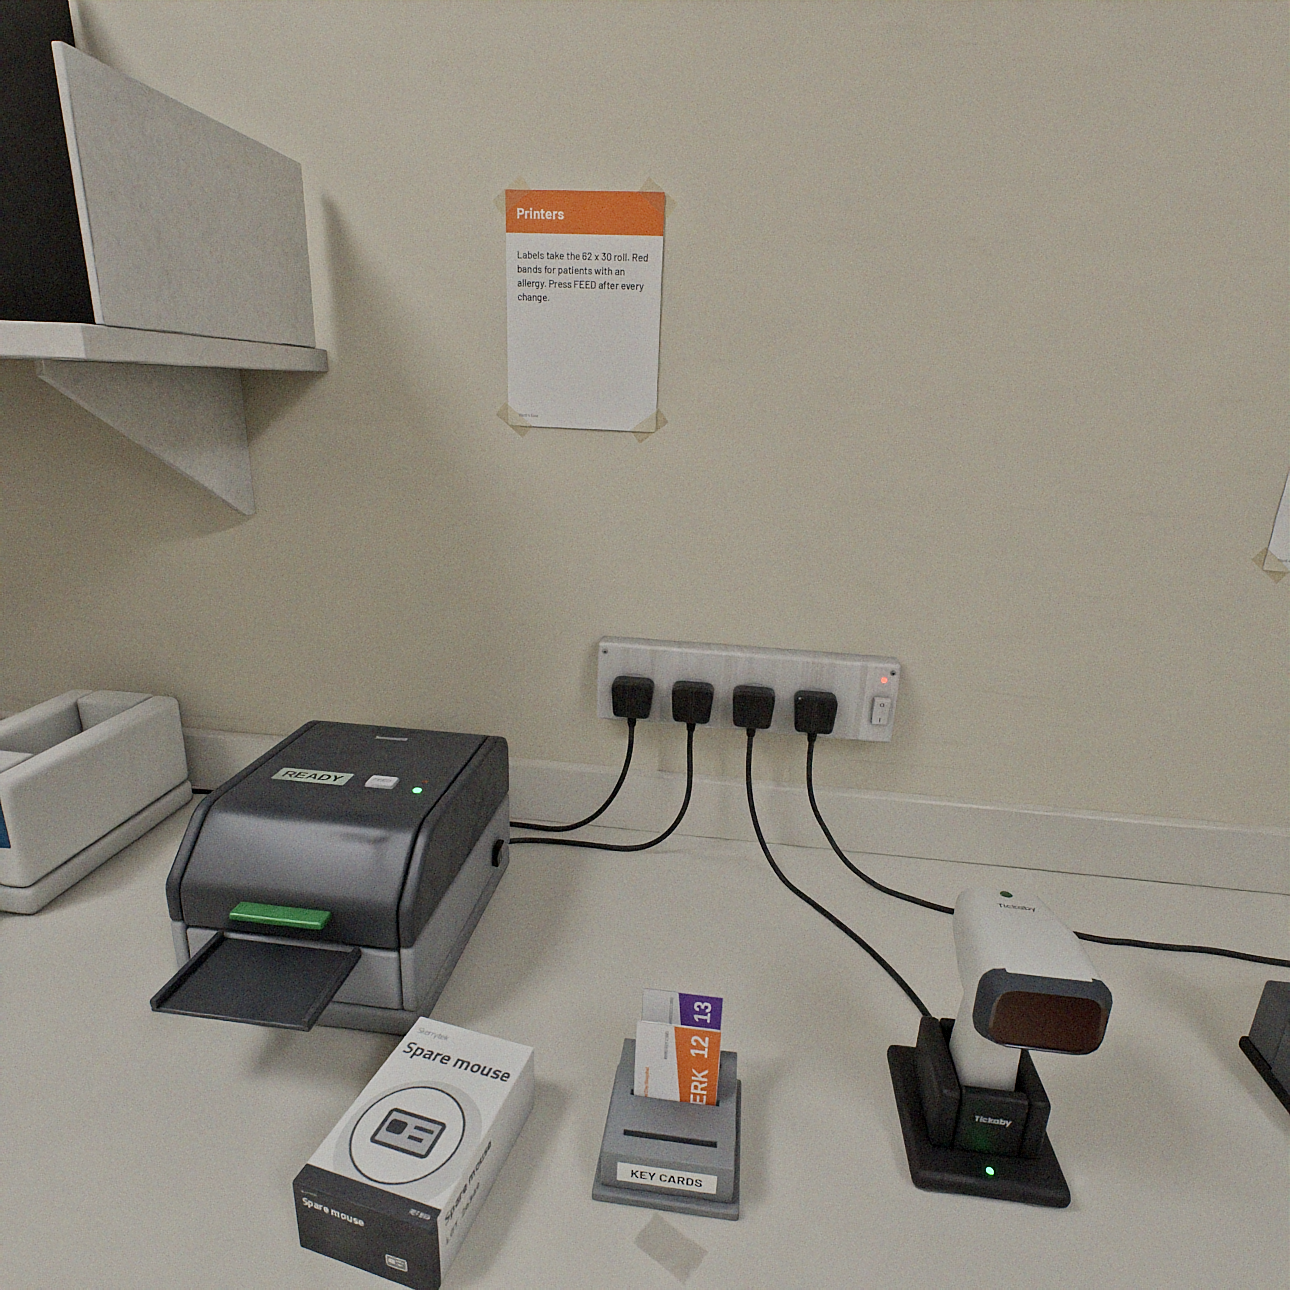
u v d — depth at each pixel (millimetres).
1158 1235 484
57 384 607
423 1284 435
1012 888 825
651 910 766
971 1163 507
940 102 680
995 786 855
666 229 735
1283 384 711
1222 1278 461
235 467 825
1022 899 505
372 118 737
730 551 815
